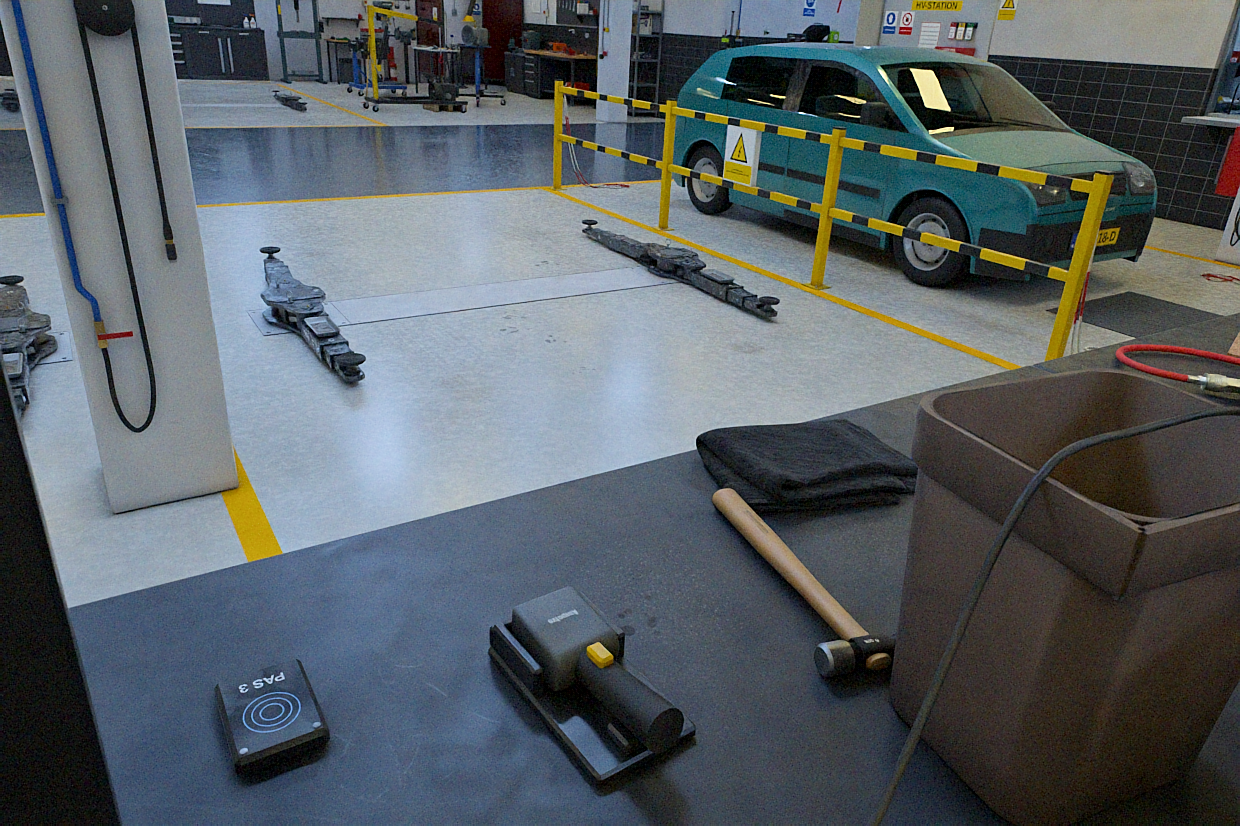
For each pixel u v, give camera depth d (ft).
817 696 2.526
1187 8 26.648
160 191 8.171
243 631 2.663
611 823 2.093
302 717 2.276
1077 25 29.488
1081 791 2.079
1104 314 17.832
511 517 3.341
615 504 3.470
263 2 58.185
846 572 3.114
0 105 39.636
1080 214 17.946
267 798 2.112
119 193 8.109
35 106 7.494
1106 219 18.109
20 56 7.367
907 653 2.373
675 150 26.036
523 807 2.122
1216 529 1.735
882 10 30.207
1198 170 27.132
